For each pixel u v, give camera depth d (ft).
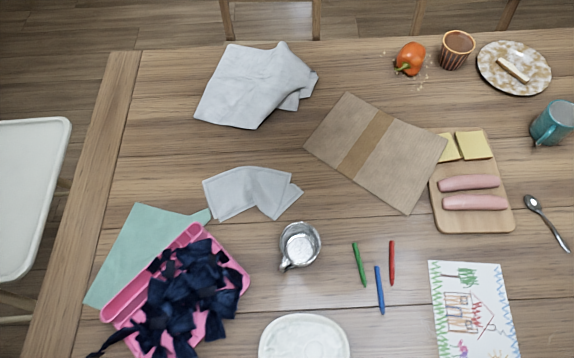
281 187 3.010
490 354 2.367
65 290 2.661
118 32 7.483
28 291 4.913
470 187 2.859
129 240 2.833
